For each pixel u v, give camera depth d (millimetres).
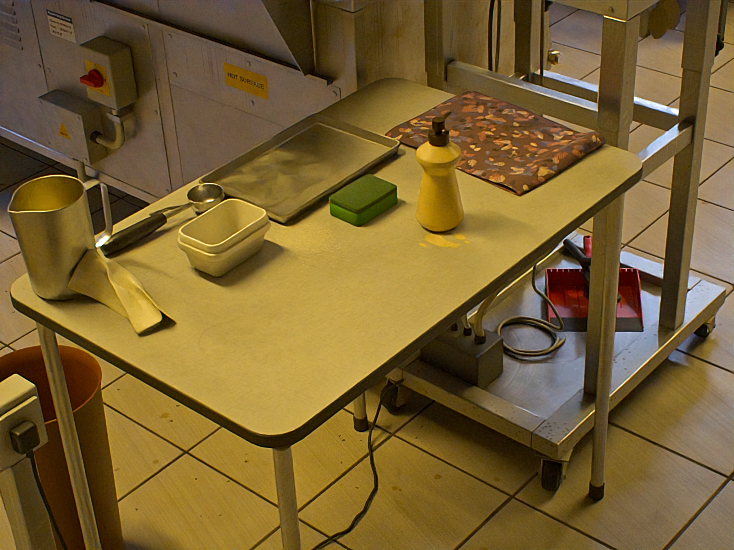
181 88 2844
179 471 2698
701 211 3431
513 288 2976
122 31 2888
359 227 2053
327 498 2614
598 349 2565
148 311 1868
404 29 2536
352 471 2676
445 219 2011
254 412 1695
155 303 1893
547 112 2391
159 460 2729
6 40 3212
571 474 2640
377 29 2473
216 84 2755
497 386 2709
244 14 2600
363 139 2282
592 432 2741
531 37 2700
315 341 1815
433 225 2017
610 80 2256
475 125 2300
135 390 2923
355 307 1877
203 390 1737
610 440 2718
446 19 2451
